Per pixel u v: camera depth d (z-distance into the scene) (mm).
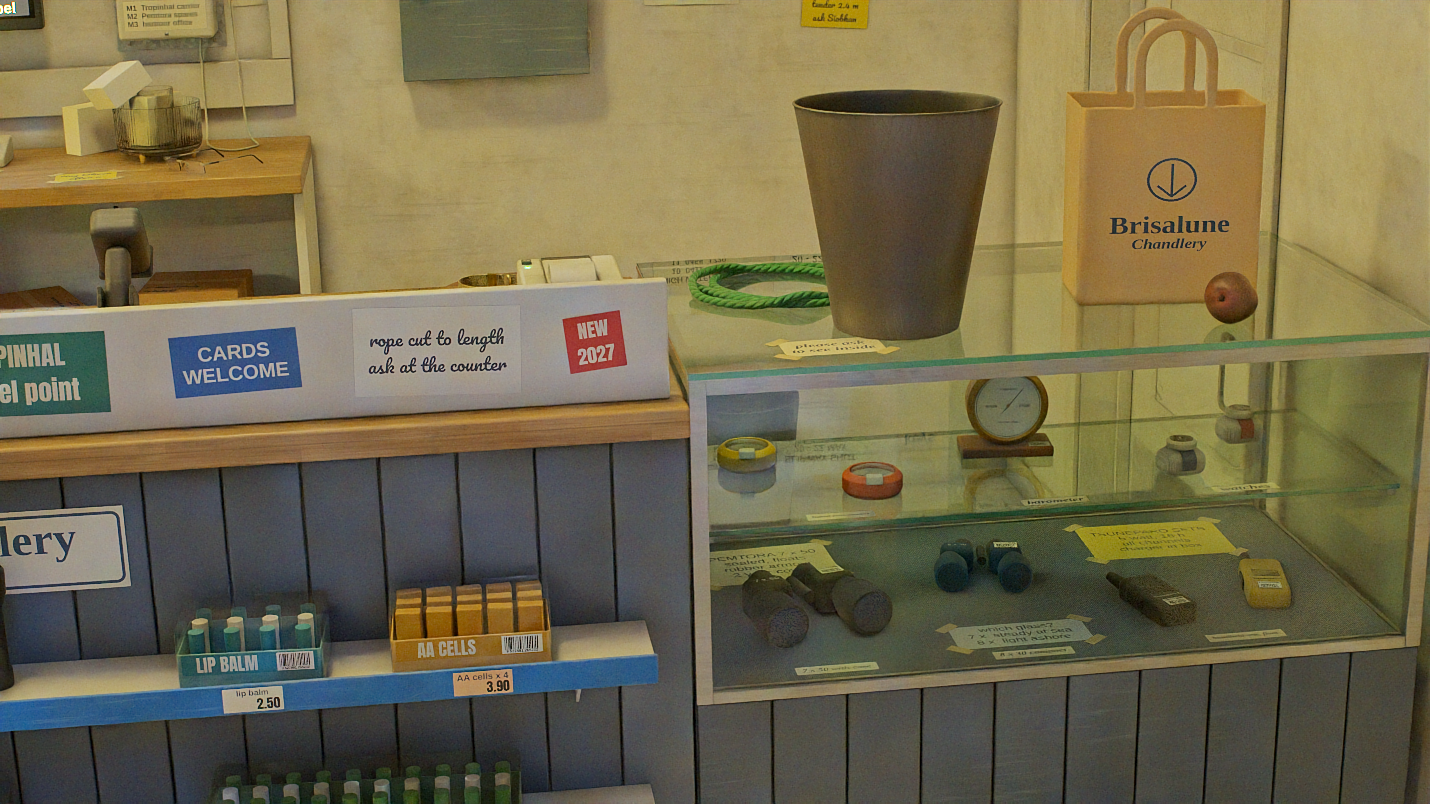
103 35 4517
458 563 2636
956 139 2657
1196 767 2877
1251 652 2838
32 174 4256
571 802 2709
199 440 2503
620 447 2623
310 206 4468
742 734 2767
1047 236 4661
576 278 2673
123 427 2526
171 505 2564
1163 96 2951
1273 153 3344
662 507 2653
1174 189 2851
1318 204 3218
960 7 4761
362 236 4718
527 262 2771
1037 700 2813
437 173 4702
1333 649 2854
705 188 4797
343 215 4699
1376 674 2876
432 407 2573
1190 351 2703
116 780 2655
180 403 2528
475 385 2572
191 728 2649
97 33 4514
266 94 4572
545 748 2723
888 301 2719
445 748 2704
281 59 4556
